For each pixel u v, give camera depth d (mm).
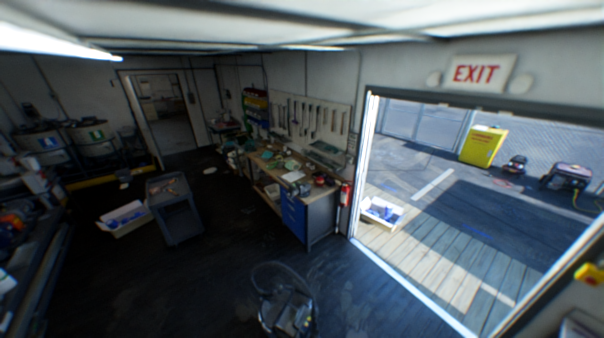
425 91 1492
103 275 2388
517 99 1138
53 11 615
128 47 2077
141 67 4497
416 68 1505
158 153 4556
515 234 2935
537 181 4226
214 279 2340
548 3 546
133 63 4395
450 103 1427
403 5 562
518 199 3678
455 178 4344
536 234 2934
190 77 5128
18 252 2131
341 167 2449
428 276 2365
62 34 769
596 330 1144
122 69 4287
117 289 2240
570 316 1214
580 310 1177
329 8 591
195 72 5153
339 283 2294
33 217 2571
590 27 896
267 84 3335
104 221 2962
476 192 3878
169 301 2126
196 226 2854
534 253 2644
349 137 2215
